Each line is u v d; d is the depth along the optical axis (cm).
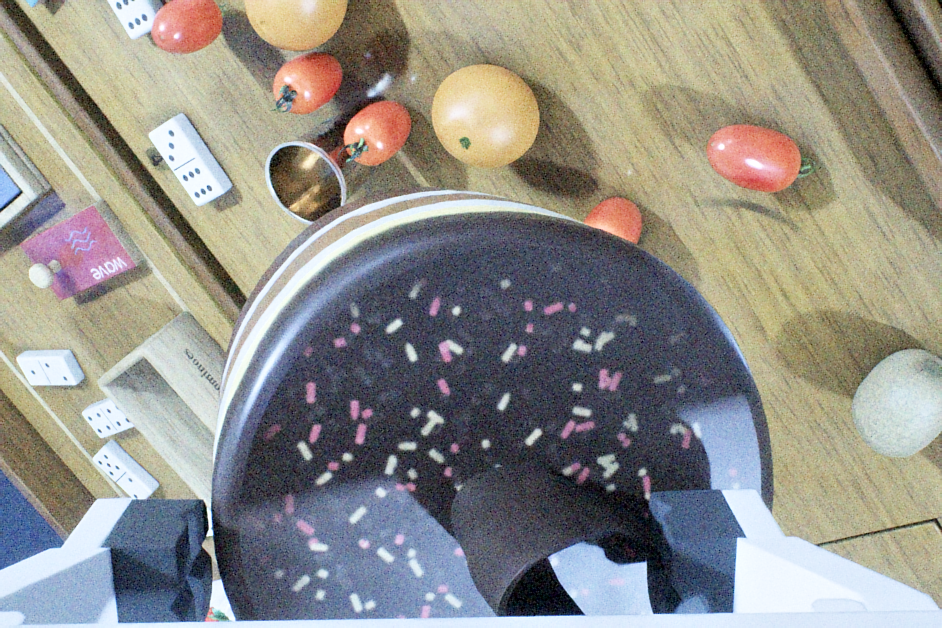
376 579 15.3
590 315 15.3
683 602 14.0
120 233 70.5
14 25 65.8
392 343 14.8
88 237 71.3
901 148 47.2
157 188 69.3
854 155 48.3
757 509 14.5
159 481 84.8
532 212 16.0
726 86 49.1
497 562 12.9
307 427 14.8
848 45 42.2
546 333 15.2
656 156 52.3
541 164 55.2
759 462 16.2
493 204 17.0
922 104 43.4
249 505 14.8
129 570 13.8
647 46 49.6
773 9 46.4
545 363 15.3
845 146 48.2
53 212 73.2
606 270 15.3
